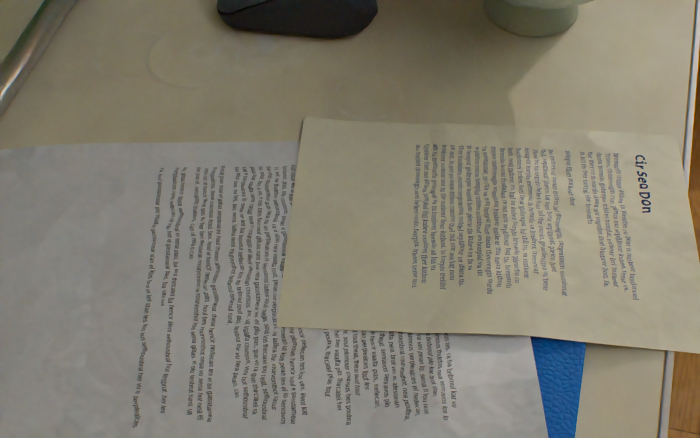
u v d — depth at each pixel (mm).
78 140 626
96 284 552
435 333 529
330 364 519
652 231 574
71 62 670
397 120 633
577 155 611
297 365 519
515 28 679
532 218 578
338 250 563
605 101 641
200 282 552
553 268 554
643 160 609
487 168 604
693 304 544
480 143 617
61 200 589
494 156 610
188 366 519
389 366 517
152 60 670
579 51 670
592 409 506
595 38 678
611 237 570
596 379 517
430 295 543
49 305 544
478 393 506
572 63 663
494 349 522
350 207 583
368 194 590
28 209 586
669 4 699
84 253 565
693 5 698
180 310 540
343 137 622
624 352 526
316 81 655
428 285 547
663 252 565
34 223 579
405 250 562
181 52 674
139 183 597
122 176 600
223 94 649
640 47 672
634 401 508
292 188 594
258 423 498
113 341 529
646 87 648
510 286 545
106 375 516
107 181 598
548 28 677
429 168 605
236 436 494
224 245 567
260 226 575
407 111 637
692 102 639
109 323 536
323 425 497
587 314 535
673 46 672
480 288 544
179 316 538
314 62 667
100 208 585
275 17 672
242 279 553
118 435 495
